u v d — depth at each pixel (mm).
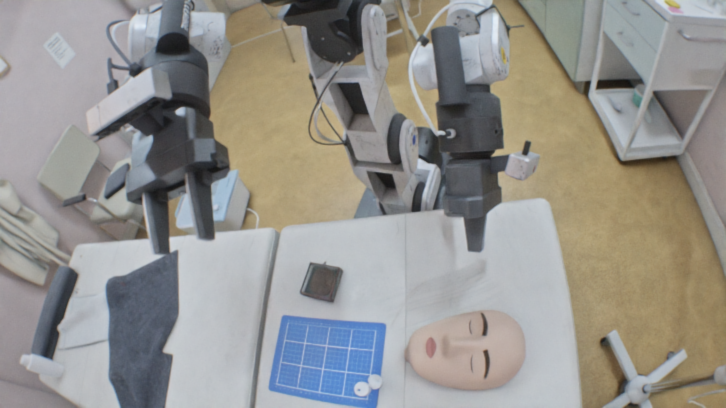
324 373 625
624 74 1431
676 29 680
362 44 648
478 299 625
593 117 1506
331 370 626
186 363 717
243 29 3527
